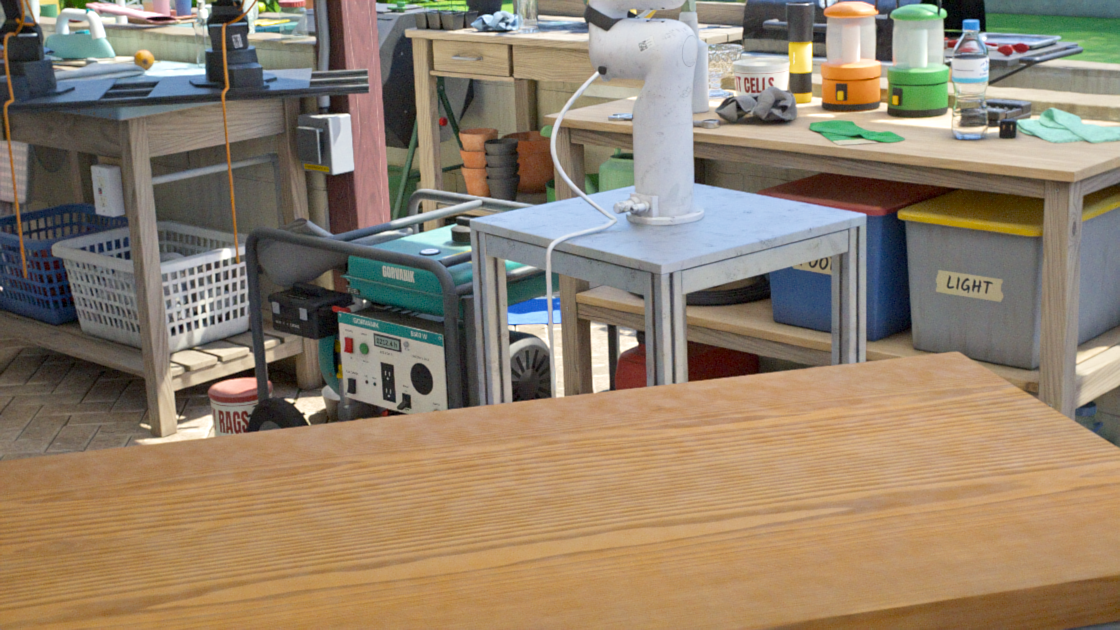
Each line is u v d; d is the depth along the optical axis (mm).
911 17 3288
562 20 6243
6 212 5702
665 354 2589
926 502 1297
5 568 1251
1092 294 3104
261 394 4232
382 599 1173
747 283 3630
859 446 1418
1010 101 3273
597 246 2676
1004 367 3013
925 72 3304
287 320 4136
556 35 5799
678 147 2786
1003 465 1364
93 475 1428
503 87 6712
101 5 5395
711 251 2615
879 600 1139
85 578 1227
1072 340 2894
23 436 4643
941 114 3342
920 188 3250
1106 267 3124
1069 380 2908
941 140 3095
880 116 3367
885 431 1450
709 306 3470
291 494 1368
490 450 1446
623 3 2782
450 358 3735
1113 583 1164
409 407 3863
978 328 3030
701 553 1224
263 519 1320
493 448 1450
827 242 2772
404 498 1350
